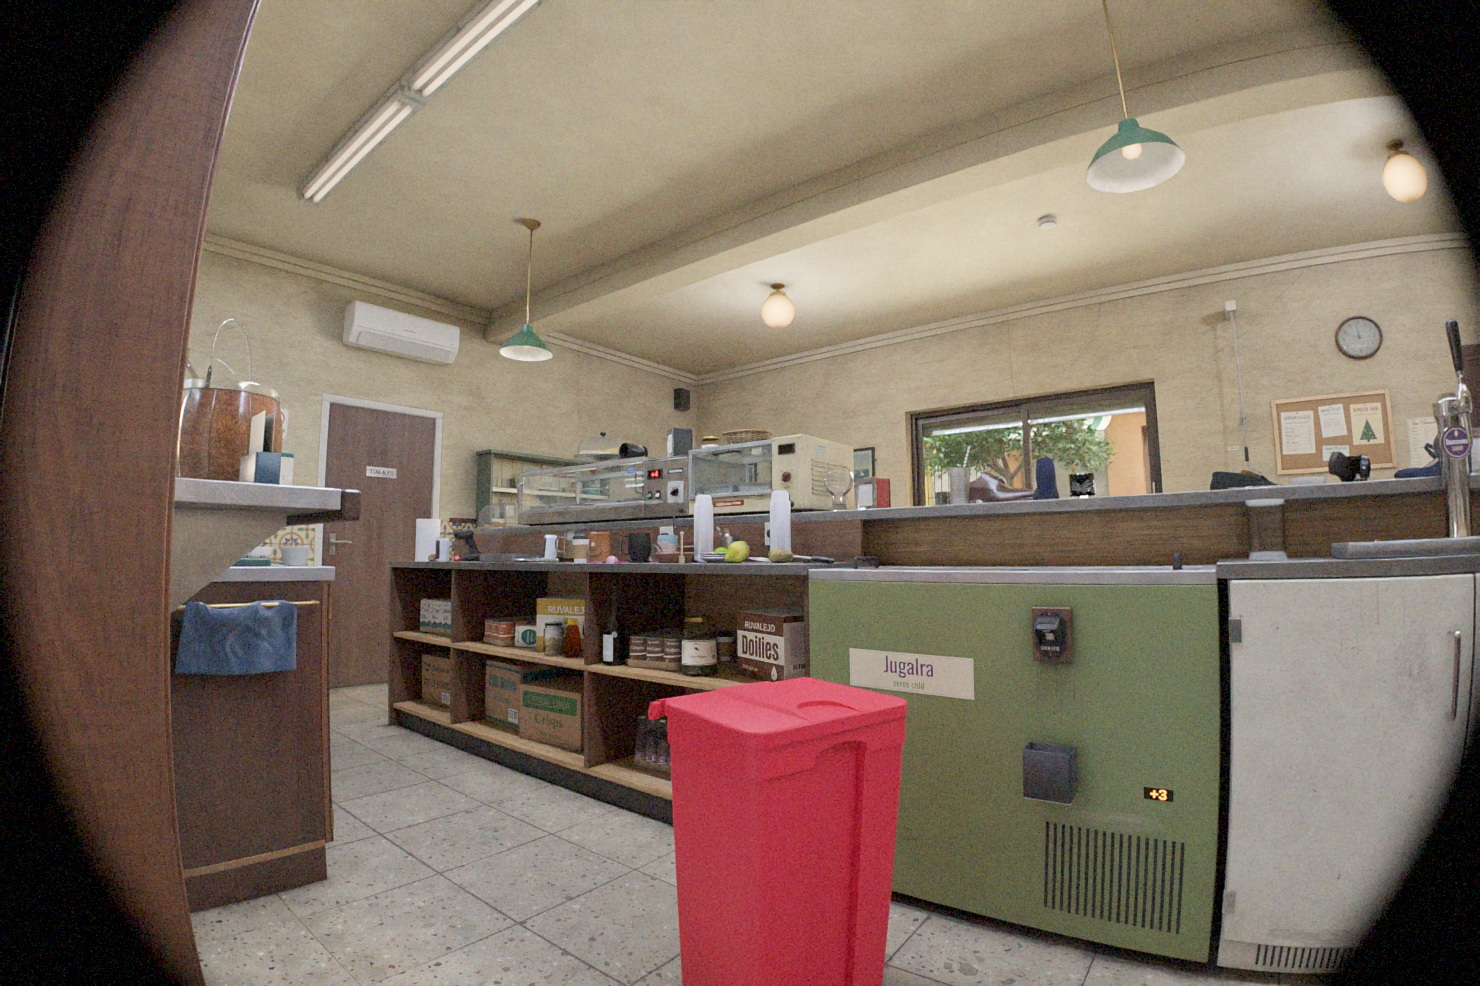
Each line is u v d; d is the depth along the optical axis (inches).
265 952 50.89
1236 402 170.93
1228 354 172.65
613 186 138.47
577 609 108.21
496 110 111.27
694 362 270.09
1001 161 113.46
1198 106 94.08
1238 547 66.69
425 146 120.42
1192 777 50.36
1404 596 41.72
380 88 102.65
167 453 21.92
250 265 155.62
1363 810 41.72
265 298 158.61
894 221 154.91
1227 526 67.49
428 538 137.10
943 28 93.30
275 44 88.74
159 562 21.50
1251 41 87.54
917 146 122.27
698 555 92.88
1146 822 52.09
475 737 116.42
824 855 46.08
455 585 121.63
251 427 34.73
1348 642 43.85
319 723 68.00
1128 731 53.74
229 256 151.24
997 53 98.10
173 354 22.16
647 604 107.07
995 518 83.12
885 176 126.11
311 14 83.99
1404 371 145.77
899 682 66.78
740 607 106.72
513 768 108.80
